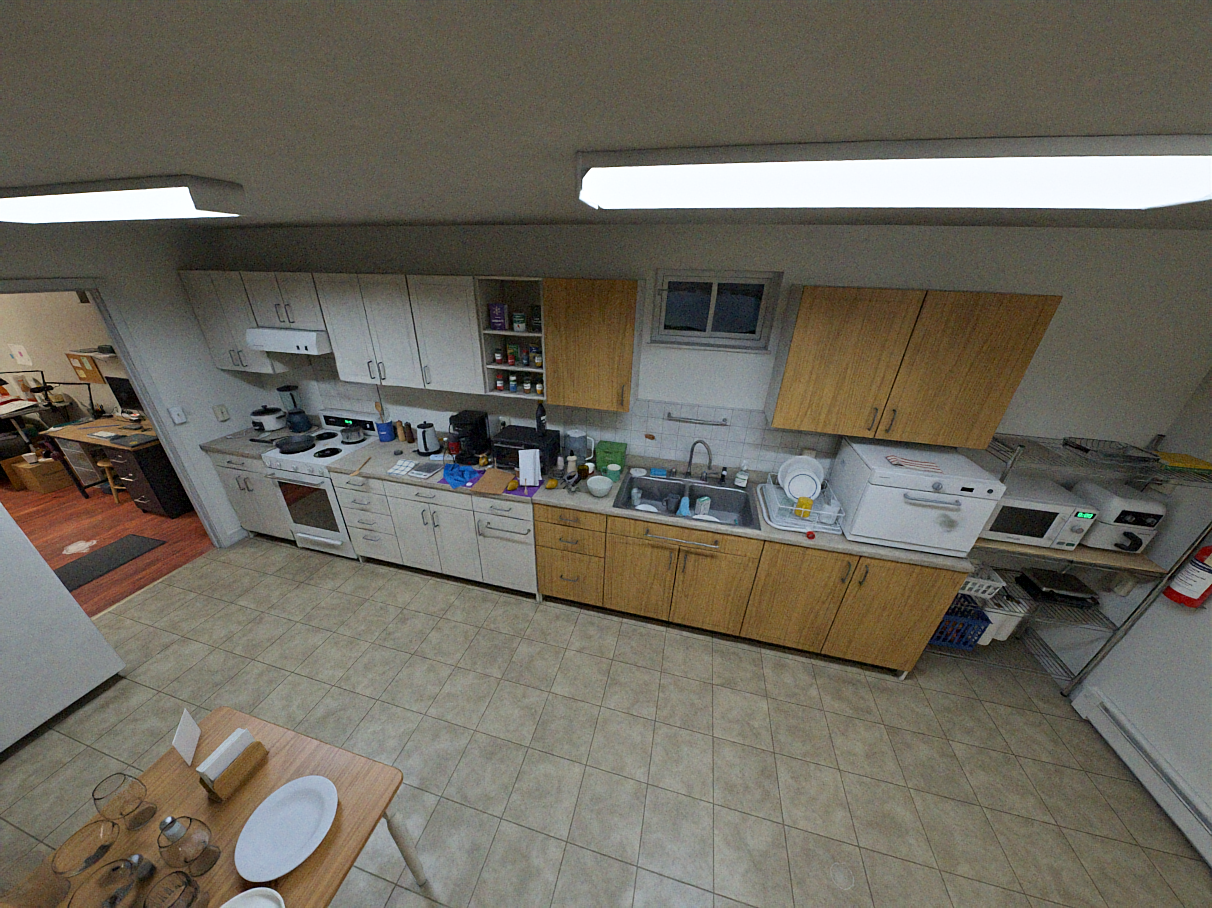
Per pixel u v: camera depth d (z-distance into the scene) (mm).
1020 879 1553
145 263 2593
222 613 2684
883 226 1920
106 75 549
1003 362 1768
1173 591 1765
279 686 2227
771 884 1538
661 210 1685
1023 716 2156
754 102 609
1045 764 1937
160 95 616
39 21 423
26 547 1804
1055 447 1975
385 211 1889
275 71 539
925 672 2396
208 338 2927
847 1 377
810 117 659
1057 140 693
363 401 3213
